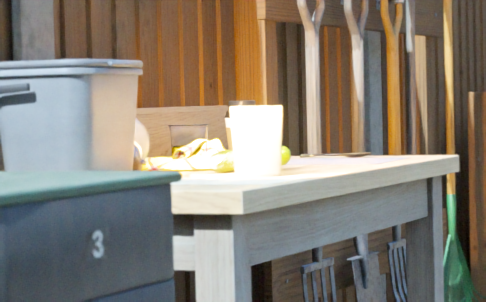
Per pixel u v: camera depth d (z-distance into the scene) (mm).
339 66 4172
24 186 1561
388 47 3957
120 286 1688
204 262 2088
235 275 2075
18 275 1493
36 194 1518
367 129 4336
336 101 4162
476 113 4975
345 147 4211
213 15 3419
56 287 1560
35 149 2229
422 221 2968
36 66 2204
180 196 2065
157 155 2930
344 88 4208
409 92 4132
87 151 2214
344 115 4204
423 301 2976
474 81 5517
